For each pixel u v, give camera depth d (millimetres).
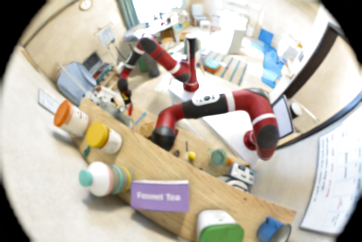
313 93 919
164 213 257
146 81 2387
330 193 163
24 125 90
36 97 236
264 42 3160
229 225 151
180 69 784
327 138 334
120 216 191
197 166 888
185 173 294
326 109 840
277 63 2547
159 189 212
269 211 228
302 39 1743
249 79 2282
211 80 2271
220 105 424
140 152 321
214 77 2317
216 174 855
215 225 157
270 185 836
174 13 2746
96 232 100
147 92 2261
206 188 277
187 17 3257
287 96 1230
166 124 451
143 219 236
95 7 873
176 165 303
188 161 906
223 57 2595
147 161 311
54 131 258
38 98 250
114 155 321
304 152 564
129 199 272
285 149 860
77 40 1129
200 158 909
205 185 280
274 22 2087
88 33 1244
